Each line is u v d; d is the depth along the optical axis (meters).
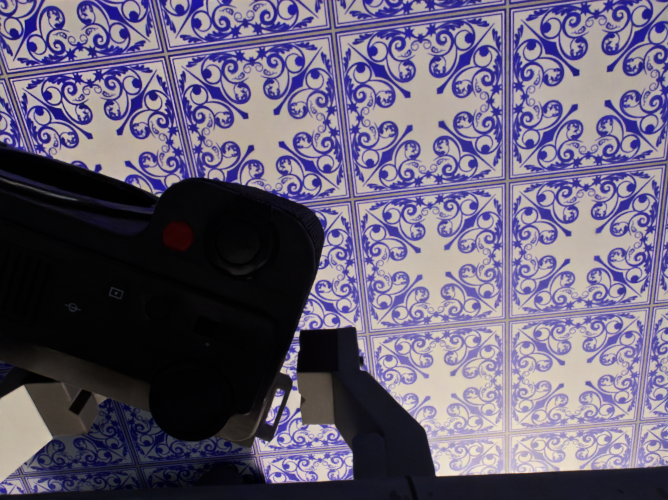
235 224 0.078
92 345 0.080
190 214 0.081
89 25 0.214
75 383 0.090
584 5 0.208
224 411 0.082
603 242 0.245
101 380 0.087
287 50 0.216
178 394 0.081
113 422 0.290
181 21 0.213
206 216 0.082
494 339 0.266
